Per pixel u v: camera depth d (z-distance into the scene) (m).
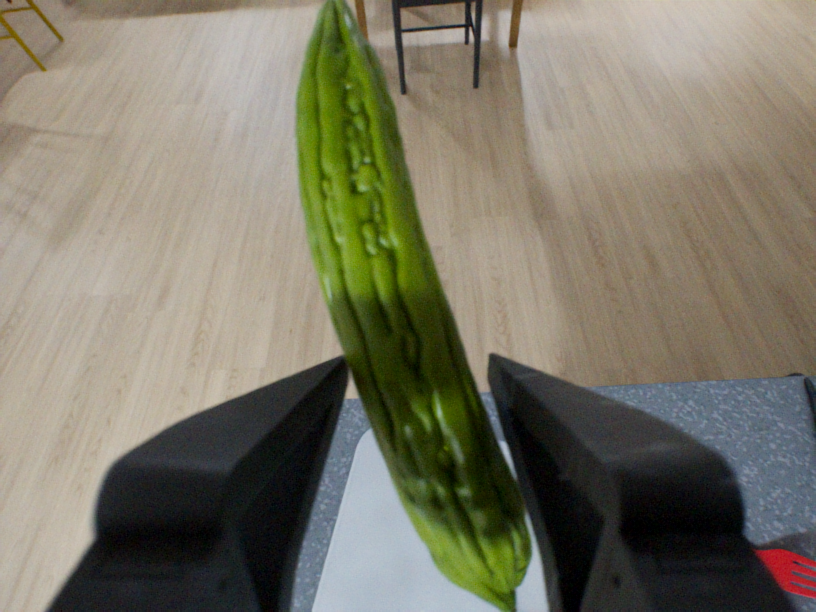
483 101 2.252
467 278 1.654
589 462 0.077
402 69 2.217
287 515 0.103
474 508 0.122
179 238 1.837
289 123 2.231
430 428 0.122
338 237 0.125
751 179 1.861
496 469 0.129
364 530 0.366
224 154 2.122
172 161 2.113
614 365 1.437
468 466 0.123
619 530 0.068
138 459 0.072
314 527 0.372
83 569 0.064
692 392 0.419
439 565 0.130
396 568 0.351
